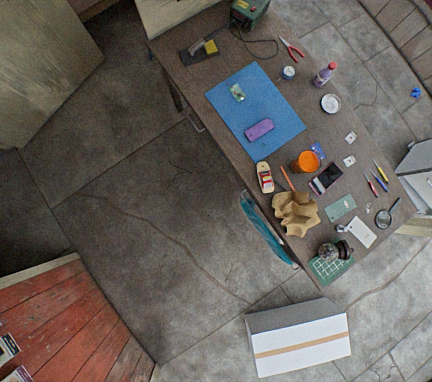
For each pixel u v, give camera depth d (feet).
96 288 5.544
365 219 3.481
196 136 6.075
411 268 6.040
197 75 3.541
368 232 3.461
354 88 6.319
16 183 5.833
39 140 5.931
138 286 5.780
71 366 3.485
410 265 6.045
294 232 3.384
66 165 5.913
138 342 5.617
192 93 3.519
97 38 6.172
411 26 5.623
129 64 6.148
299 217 3.380
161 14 3.207
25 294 3.600
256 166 3.423
